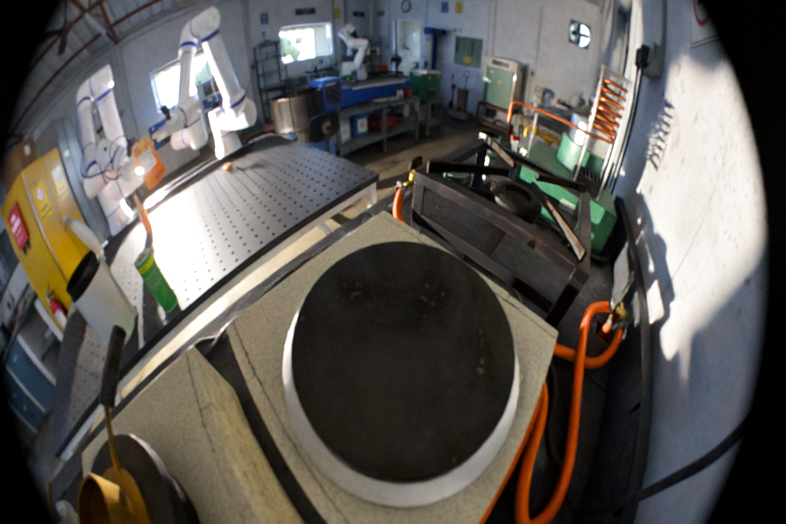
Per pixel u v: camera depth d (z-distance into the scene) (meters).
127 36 1.408
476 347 0.174
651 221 0.266
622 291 0.304
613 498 0.098
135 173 0.573
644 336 0.189
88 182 0.426
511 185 0.404
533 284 0.386
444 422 0.139
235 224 0.812
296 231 0.806
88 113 0.368
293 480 0.205
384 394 0.153
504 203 0.365
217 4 2.575
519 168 0.508
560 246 0.247
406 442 0.132
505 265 0.419
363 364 0.168
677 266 0.150
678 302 0.133
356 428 0.139
